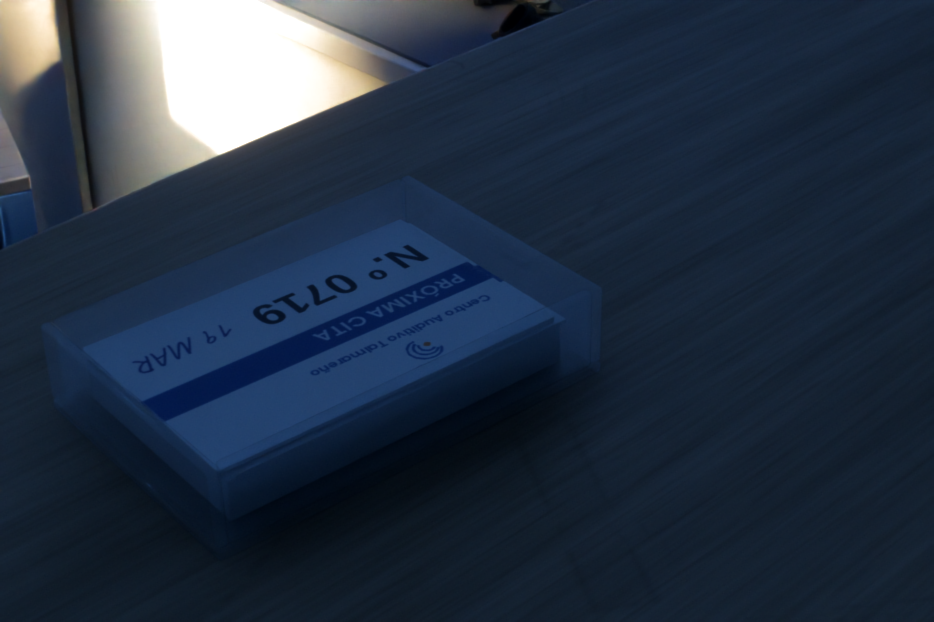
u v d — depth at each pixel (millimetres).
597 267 447
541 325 394
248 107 1959
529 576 353
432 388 376
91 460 386
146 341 395
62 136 2264
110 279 447
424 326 398
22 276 450
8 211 1807
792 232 459
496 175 487
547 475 379
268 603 347
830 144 498
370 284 413
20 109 2326
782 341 418
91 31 2154
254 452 361
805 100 521
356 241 429
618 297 435
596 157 494
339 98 1829
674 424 393
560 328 425
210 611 346
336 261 421
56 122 2262
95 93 2204
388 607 346
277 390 379
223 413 372
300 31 1784
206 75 1998
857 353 413
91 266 453
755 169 487
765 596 346
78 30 2177
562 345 419
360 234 462
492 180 484
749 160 491
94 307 398
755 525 363
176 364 388
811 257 449
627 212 469
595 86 531
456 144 502
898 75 535
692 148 498
